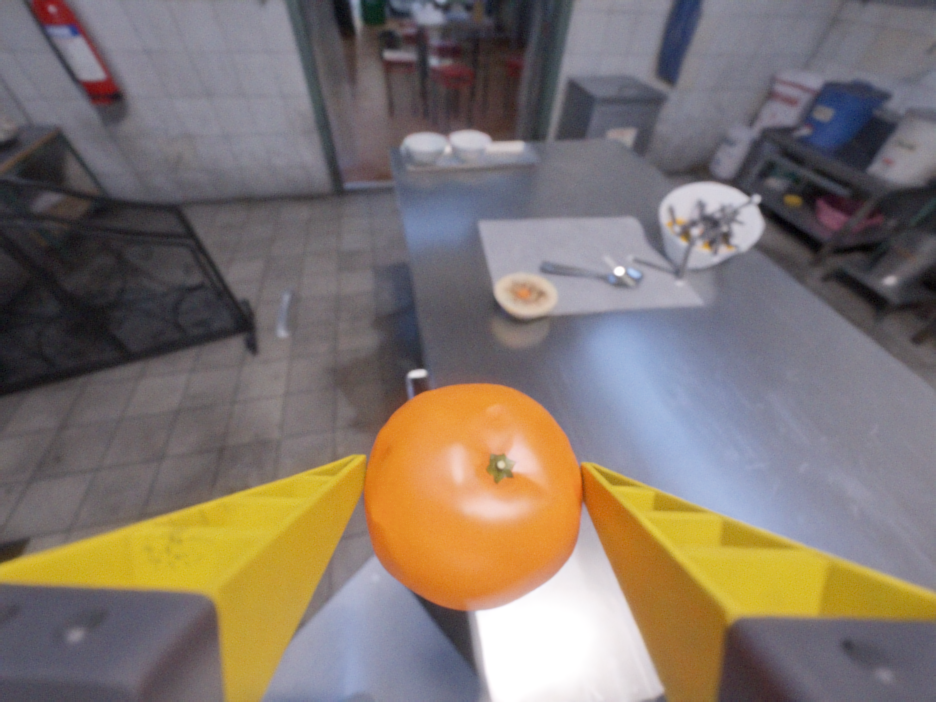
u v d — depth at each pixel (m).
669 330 0.632
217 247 2.094
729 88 2.612
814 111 2.252
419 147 1.058
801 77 2.437
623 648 0.344
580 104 2.216
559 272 0.724
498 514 0.091
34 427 1.323
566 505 0.096
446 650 0.951
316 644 0.948
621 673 0.332
